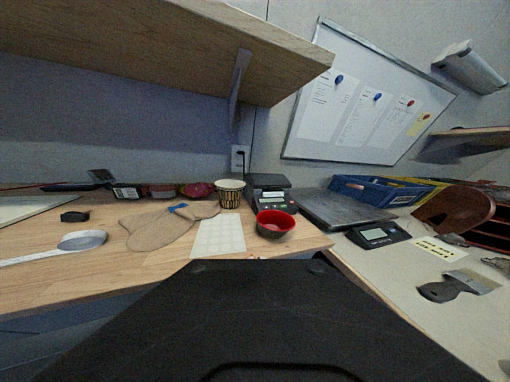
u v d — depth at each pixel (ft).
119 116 1.216
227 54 0.686
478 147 3.200
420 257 1.041
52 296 0.445
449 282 0.799
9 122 1.062
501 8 1.494
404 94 1.834
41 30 0.641
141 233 0.744
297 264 0.191
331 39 1.243
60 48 0.768
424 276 0.867
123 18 0.534
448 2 1.328
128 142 1.362
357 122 1.924
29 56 0.885
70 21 0.573
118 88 1.102
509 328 0.622
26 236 0.680
